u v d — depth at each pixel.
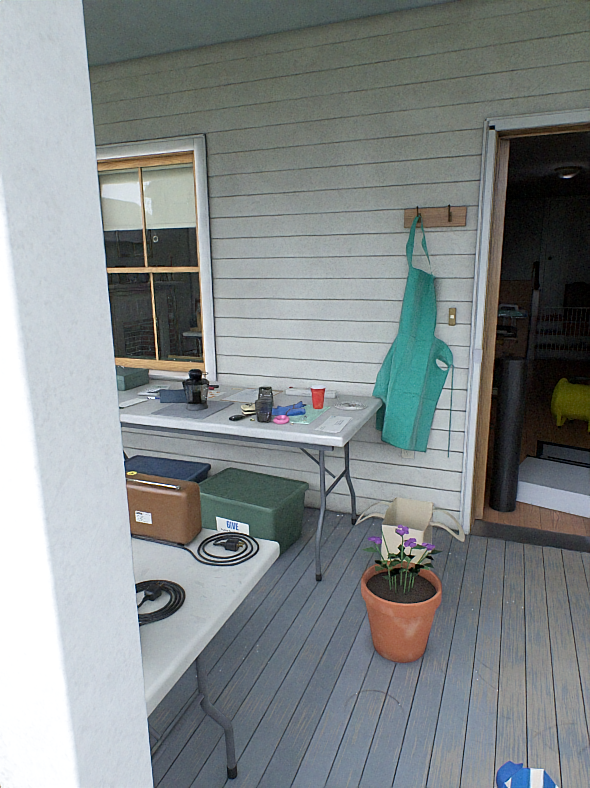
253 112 2.931
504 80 2.474
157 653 1.028
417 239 2.764
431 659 2.049
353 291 2.945
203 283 3.257
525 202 8.696
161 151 3.168
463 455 2.903
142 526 1.439
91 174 0.520
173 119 3.110
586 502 3.151
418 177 2.698
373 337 2.960
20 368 0.464
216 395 3.057
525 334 8.099
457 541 2.913
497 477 3.222
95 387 0.546
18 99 0.440
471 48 2.494
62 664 0.533
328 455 3.217
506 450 3.158
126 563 0.613
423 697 1.871
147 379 3.382
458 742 1.694
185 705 1.850
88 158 0.514
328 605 2.381
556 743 1.686
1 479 0.502
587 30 2.322
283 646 2.129
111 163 3.383
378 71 2.659
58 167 0.482
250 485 2.924
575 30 2.338
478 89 2.519
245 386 3.321
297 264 3.028
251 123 2.948
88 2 2.443
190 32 2.771
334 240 2.922
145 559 1.359
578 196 8.394
